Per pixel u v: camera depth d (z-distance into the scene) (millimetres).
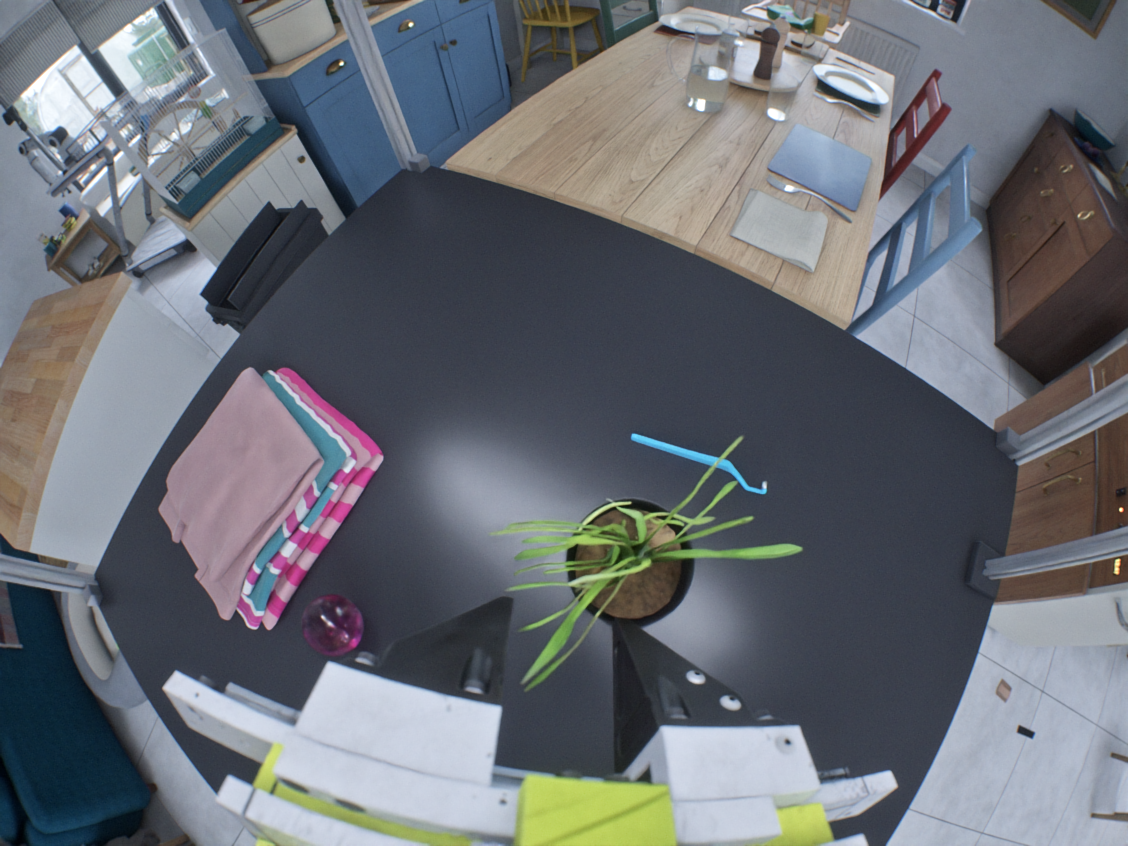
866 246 677
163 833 876
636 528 180
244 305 1023
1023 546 801
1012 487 414
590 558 170
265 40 969
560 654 414
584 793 62
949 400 472
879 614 389
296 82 1099
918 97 890
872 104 895
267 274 1055
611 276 582
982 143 1443
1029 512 829
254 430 514
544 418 511
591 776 362
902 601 390
